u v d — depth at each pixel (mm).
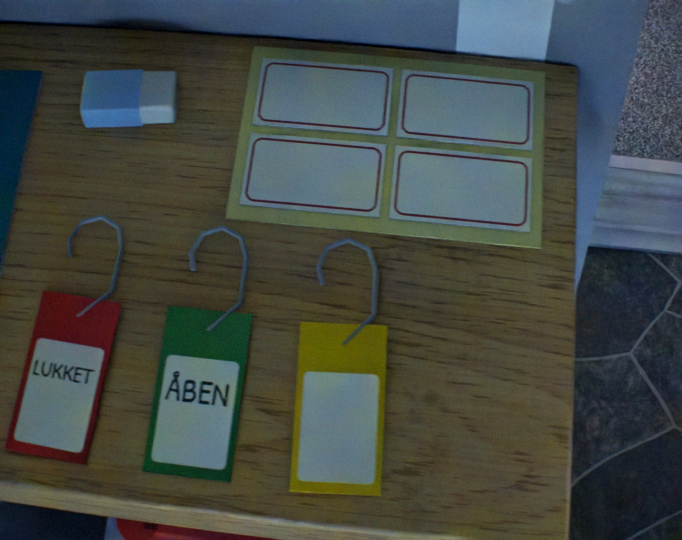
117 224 513
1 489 473
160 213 520
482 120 536
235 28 559
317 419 476
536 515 460
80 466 471
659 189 1780
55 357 489
